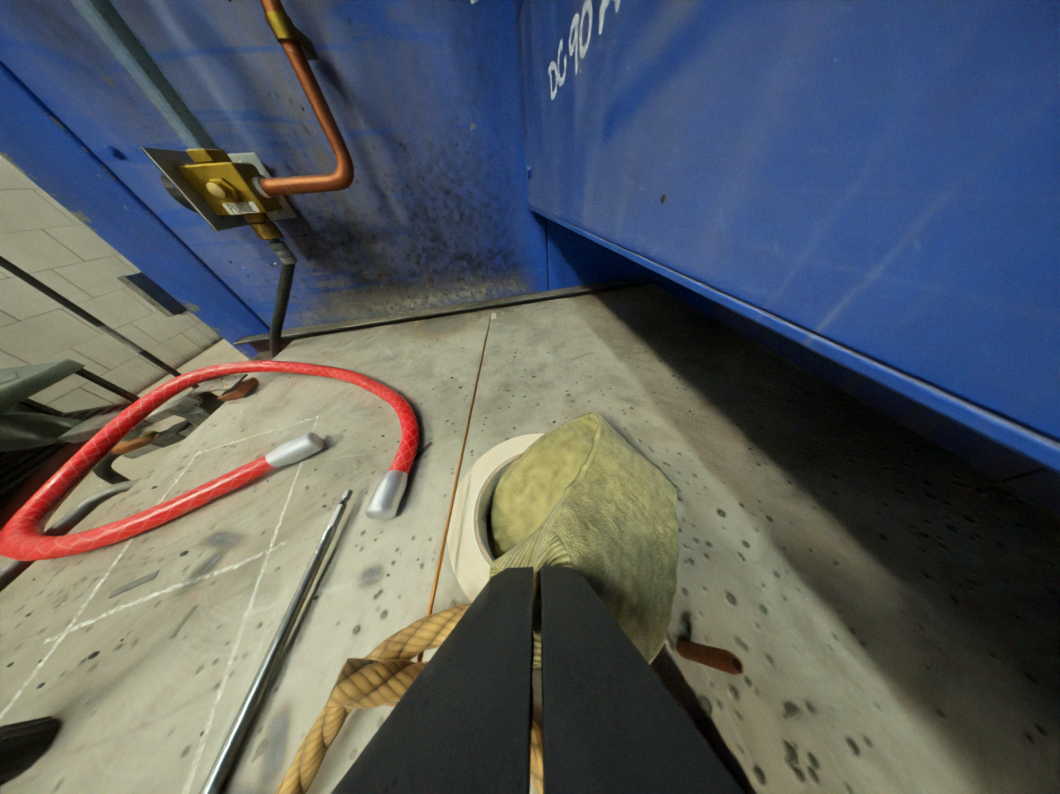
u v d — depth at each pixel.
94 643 0.130
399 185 0.306
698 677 0.109
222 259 0.316
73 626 0.136
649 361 0.287
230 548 0.161
